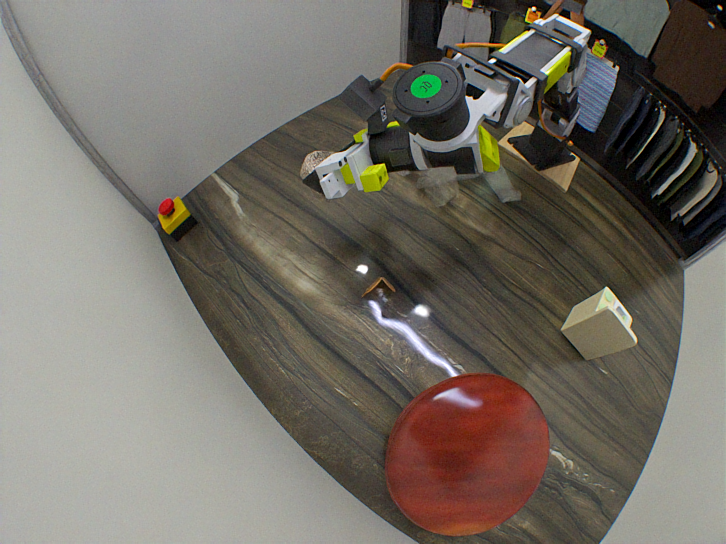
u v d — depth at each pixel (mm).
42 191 110
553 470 282
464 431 259
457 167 251
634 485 223
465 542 247
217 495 123
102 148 295
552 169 534
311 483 248
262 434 269
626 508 197
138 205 439
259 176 552
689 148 621
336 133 607
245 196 528
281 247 467
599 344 307
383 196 508
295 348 390
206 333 380
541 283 420
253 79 474
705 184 607
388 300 418
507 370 362
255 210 508
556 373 351
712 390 159
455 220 479
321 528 173
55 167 144
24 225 77
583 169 559
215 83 411
